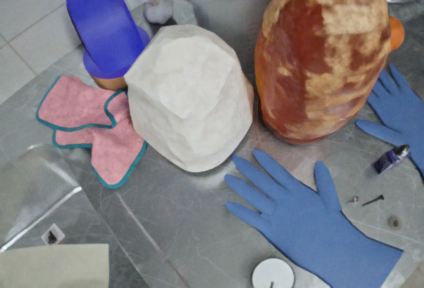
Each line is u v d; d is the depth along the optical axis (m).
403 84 0.450
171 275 0.367
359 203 0.391
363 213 0.386
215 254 0.378
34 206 0.545
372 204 0.390
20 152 0.444
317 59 0.244
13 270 0.537
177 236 0.389
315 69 0.252
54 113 0.459
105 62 0.388
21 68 0.469
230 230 0.389
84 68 0.499
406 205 0.385
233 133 0.368
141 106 0.344
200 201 0.405
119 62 0.404
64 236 0.560
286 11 0.246
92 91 0.454
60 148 0.440
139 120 0.370
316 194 0.396
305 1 0.226
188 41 0.297
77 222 0.571
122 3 0.360
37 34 0.447
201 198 0.406
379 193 0.395
